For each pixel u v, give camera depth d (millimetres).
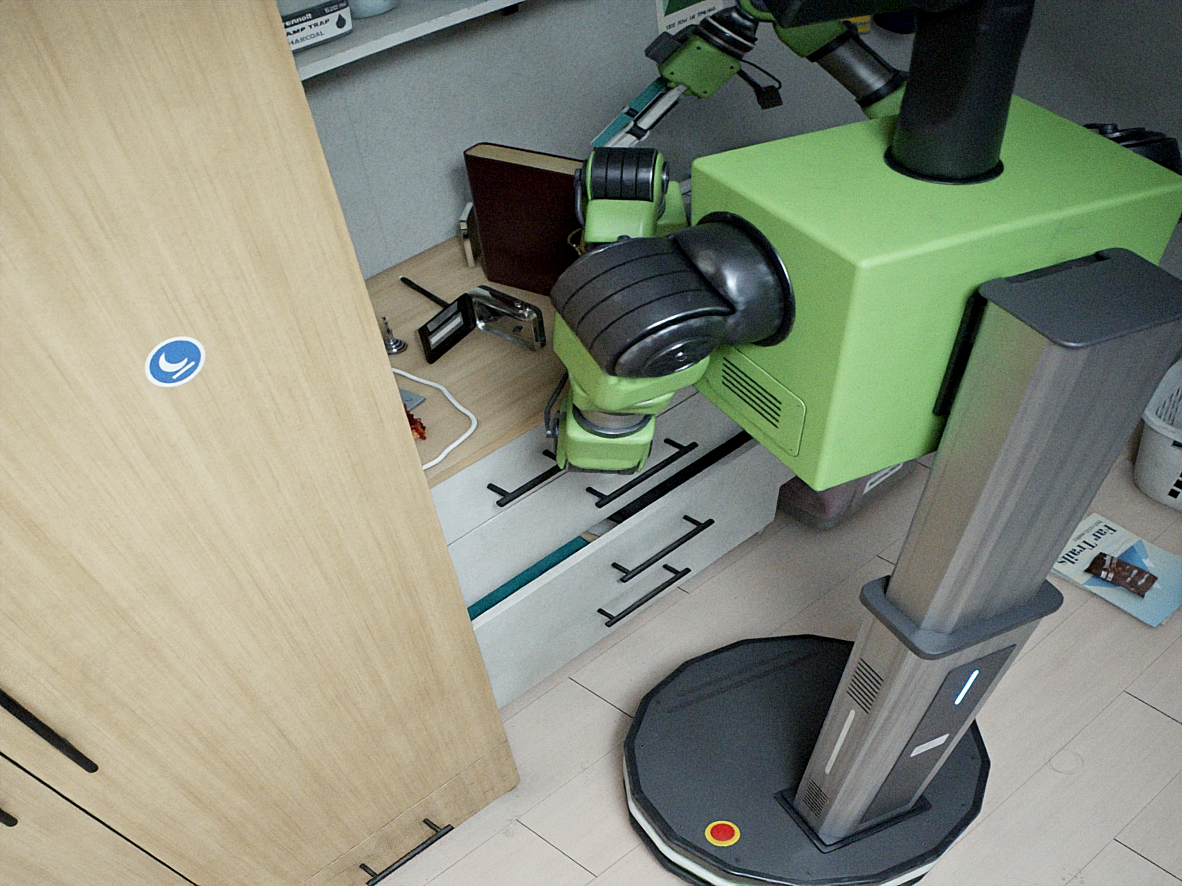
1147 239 704
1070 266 681
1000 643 1041
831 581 2129
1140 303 639
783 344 770
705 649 2076
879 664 1092
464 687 1482
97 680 981
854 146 707
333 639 1186
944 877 1785
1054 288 653
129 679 1011
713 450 1927
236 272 735
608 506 1670
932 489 854
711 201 727
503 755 1757
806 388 780
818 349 734
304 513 994
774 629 2083
